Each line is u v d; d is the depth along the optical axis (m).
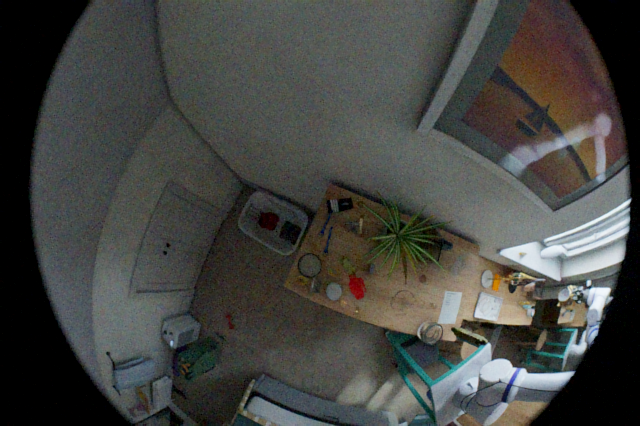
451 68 0.174
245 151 0.916
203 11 0.204
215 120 0.712
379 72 0.261
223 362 1.059
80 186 0.180
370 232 0.664
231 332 1.214
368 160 0.517
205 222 1.385
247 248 1.543
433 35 0.161
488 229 0.504
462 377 0.382
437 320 0.514
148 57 0.294
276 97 0.428
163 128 0.719
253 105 0.499
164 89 0.553
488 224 0.478
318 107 0.407
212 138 0.974
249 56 0.320
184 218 1.118
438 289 0.564
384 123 0.364
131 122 0.422
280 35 0.253
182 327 0.960
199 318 1.233
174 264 1.066
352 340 1.221
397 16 0.161
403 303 0.555
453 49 0.161
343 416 0.719
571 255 0.339
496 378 0.197
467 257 0.602
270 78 0.370
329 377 1.066
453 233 0.681
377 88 0.293
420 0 0.125
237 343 1.172
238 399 0.864
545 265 0.479
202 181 1.209
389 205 0.731
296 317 1.311
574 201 0.134
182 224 1.107
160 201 0.835
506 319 0.571
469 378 0.367
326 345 1.207
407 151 0.406
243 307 1.326
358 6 0.169
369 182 0.633
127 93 0.297
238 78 0.402
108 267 0.417
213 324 1.227
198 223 1.295
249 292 1.385
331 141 0.513
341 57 0.263
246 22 0.234
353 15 0.185
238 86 0.435
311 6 0.187
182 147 0.917
